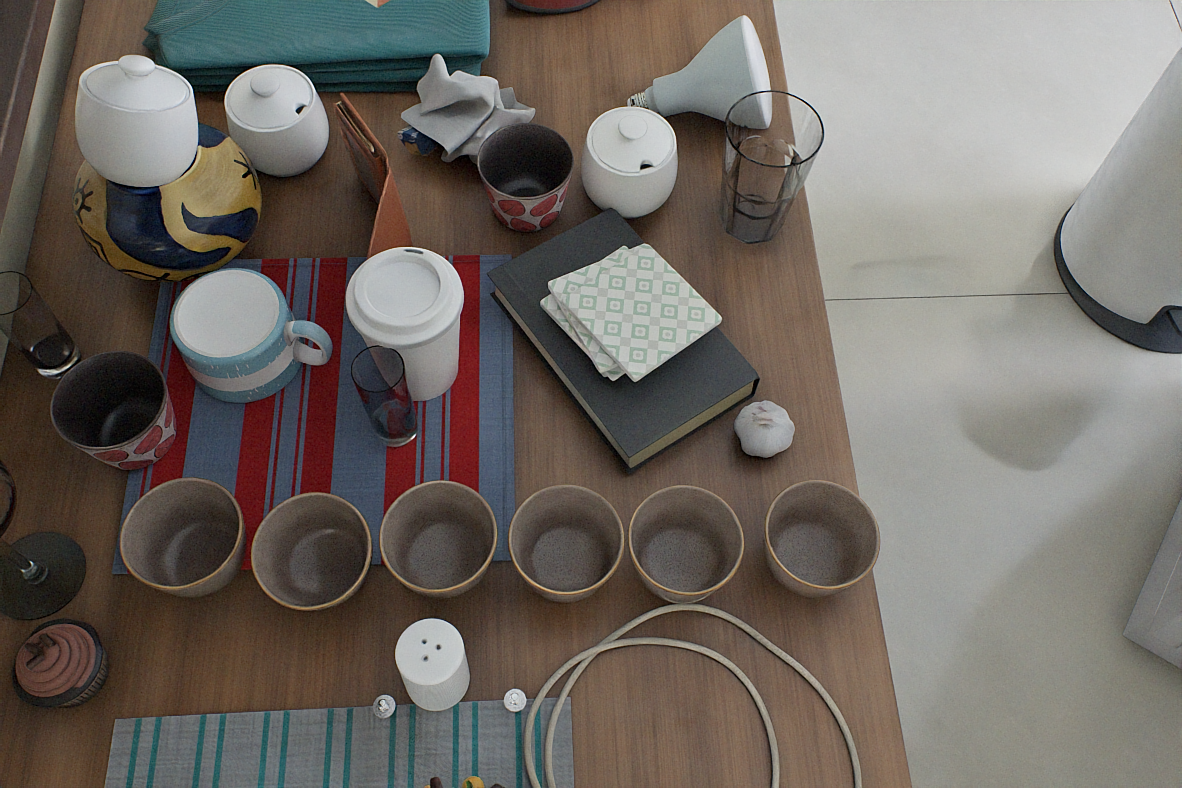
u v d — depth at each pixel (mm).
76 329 1011
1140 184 1737
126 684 863
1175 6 2304
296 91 1051
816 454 972
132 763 834
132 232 936
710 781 841
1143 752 1595
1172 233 1734
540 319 984
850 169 2082
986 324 1928
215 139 986
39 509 929
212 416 969
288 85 1052
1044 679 1640
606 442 965
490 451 961
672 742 853
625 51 1192
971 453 1810
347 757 840
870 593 914
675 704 867
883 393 1858
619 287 964
